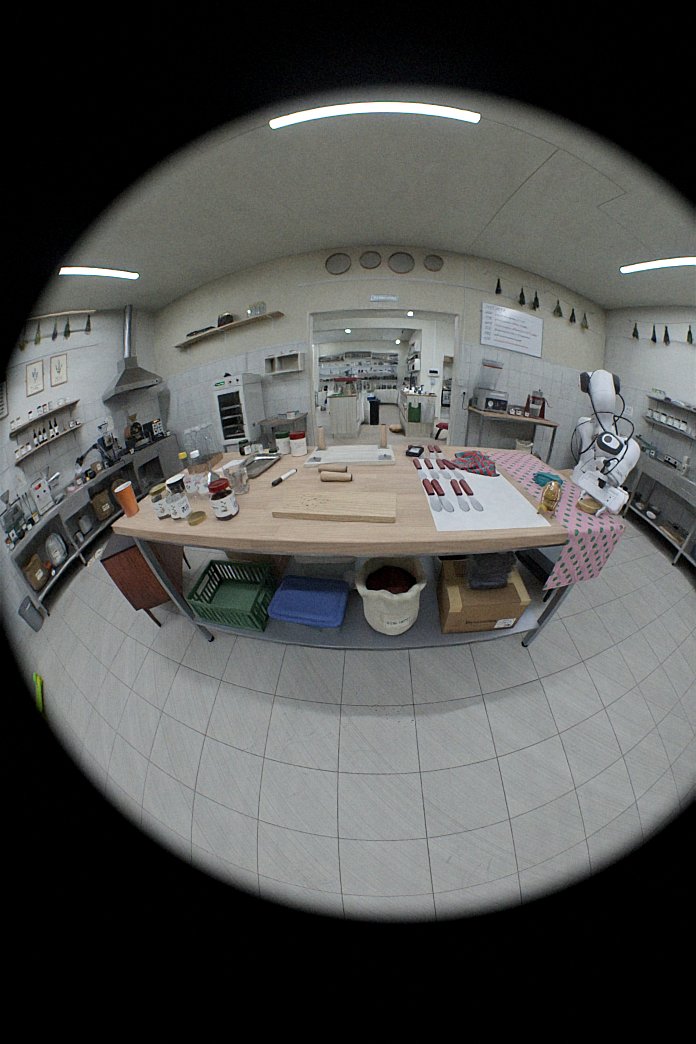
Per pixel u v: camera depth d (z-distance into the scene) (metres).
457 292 2.235
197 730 0.461
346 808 0.354
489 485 0.805
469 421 3.099
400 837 0.243
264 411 2.872
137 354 1.614
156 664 0.645
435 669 0.975
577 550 0.591
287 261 1.801
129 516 0.509
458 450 1.170
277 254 1.650
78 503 0.865
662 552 1.568
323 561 1.145
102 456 1.362
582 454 1.067
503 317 2.393
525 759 0.505
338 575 1.237
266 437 2.970
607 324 2.205
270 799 0.309
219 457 1.011
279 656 0.961
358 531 0.552
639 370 1.918
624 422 2.474
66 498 0.675
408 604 0.840
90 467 1.204
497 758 0.543
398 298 2.273
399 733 0.688
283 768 0.464
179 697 0.561
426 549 0.541
